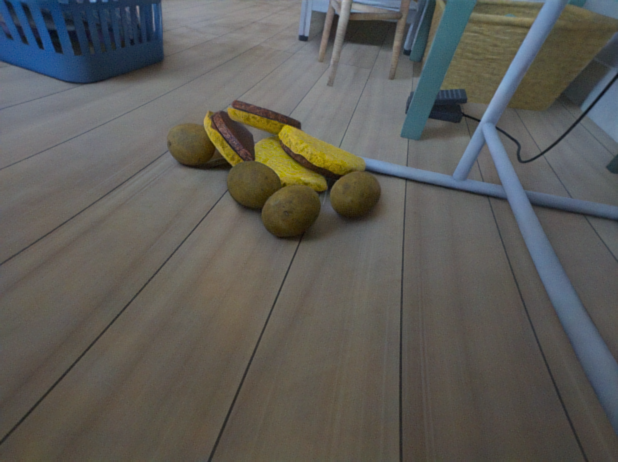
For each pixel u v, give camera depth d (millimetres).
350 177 497
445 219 564
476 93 1036
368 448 290
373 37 1666
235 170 491
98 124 660
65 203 477
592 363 233
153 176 554
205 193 537
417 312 406
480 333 395
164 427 283
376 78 1159
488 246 522
